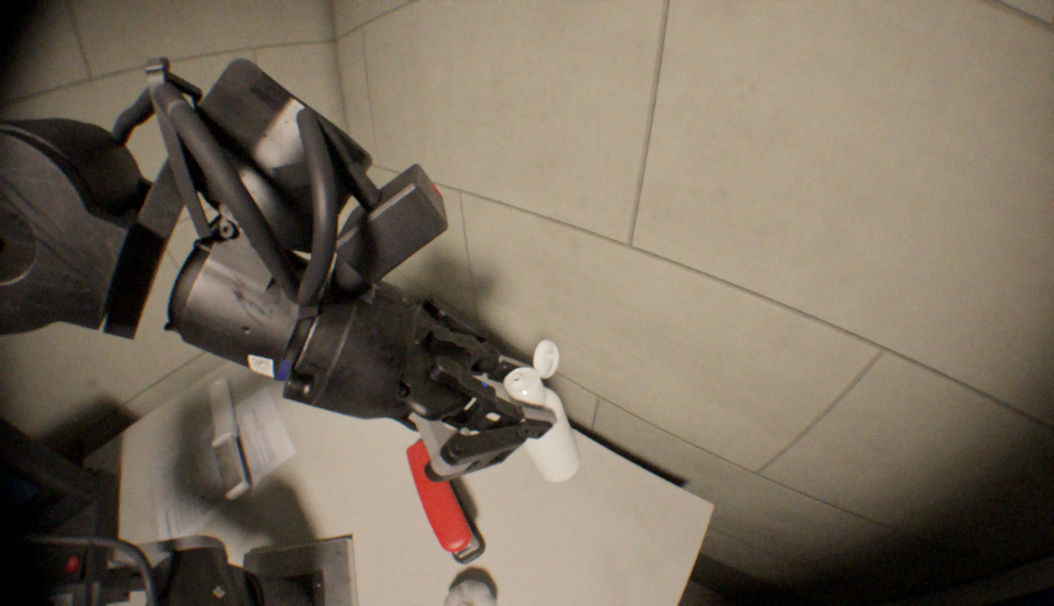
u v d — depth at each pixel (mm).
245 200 54
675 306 286
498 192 343
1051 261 83
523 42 234
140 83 167
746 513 381
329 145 83
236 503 213
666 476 442
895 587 268
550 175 293
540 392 221
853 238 172
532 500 309
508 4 220
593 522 293
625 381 379
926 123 113
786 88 155
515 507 300
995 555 146
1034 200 83
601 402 432
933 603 205
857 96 132
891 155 135
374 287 125
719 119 189
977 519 159
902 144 128
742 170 198
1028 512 115
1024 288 101
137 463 182
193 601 66
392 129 406
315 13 341
